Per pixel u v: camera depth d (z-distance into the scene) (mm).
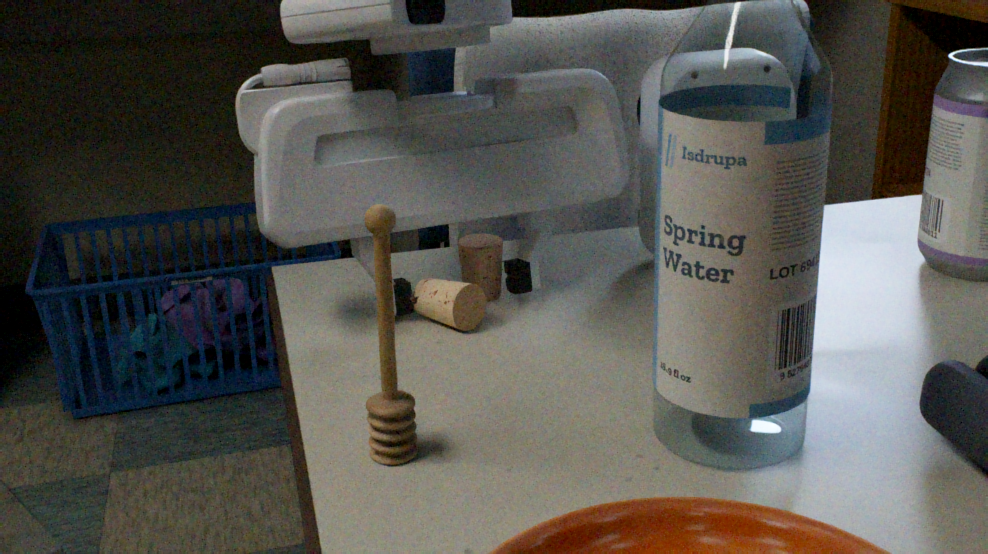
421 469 460
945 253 638
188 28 2305
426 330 591
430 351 566
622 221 1045
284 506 1781
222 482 1852
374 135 572
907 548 406
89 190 2401
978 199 618
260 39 2387
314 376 543
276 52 2405
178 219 2345
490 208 596
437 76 966
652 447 473
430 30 531
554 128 605
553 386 527
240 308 2156
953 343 564
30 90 2306
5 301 2432
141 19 2276
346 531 421
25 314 2452
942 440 476
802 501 434
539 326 592
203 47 2363
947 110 619
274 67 562
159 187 2437
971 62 634
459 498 440
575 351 563
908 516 424
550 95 593
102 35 2268
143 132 2390
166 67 2357
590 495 440
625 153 616
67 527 1746
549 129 604
